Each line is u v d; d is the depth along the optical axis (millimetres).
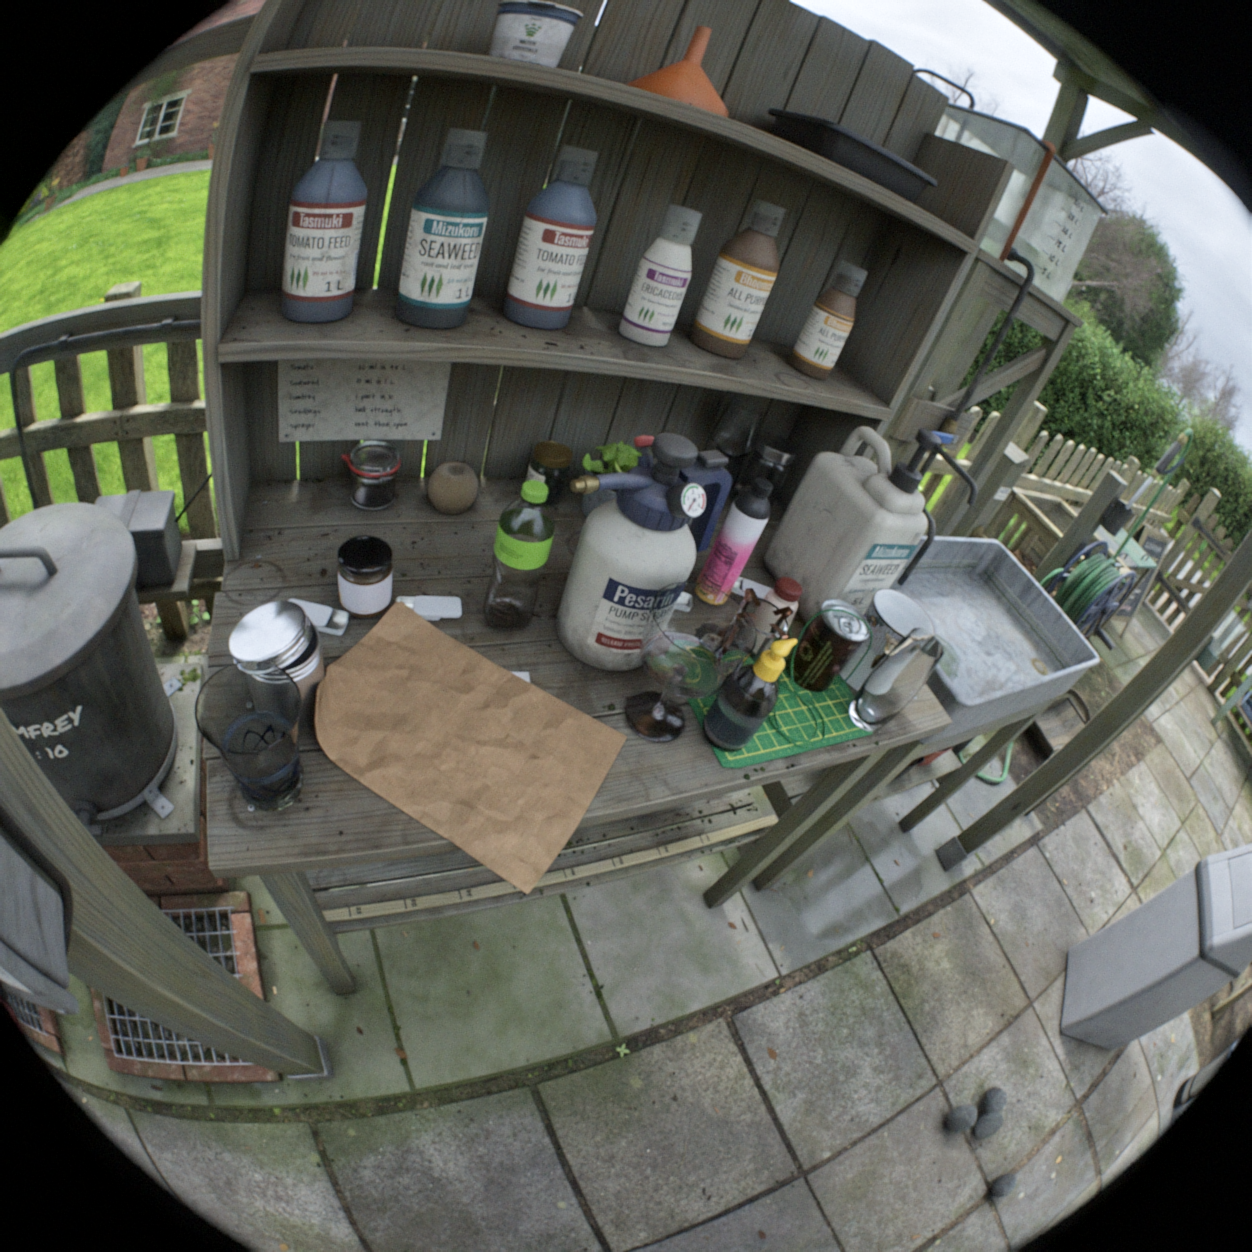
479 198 555
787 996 1340
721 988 1318
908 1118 1126
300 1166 744
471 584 819
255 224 572
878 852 1730
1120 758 2490
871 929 1530
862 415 1006
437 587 796
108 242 3914
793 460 1107
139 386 1023
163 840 835
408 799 577
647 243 801
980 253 919
